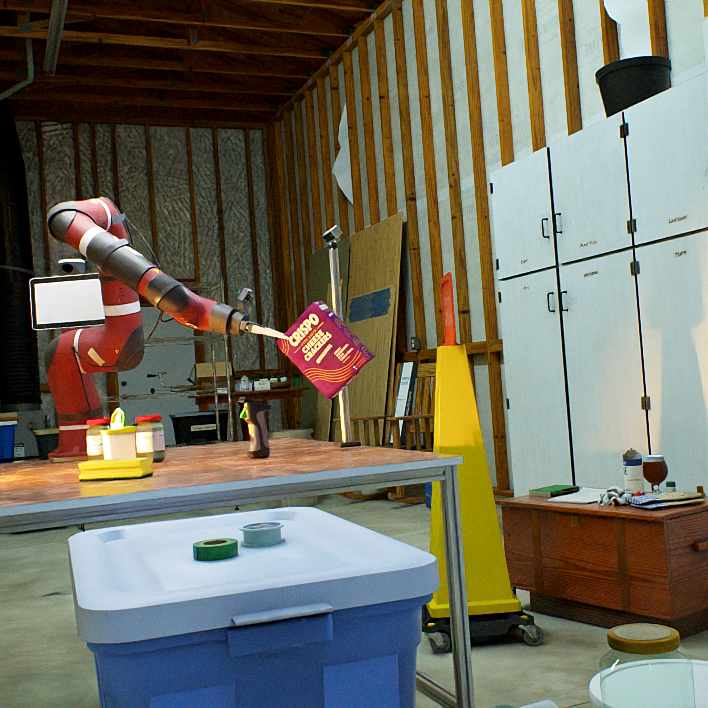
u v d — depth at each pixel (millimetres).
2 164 10024
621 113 4242
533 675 2777
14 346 9988
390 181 8388
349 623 1050
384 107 8403
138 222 11125
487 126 6835
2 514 1636
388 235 8301
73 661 3274
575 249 4631
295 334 2412
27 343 10063
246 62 10473
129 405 10901
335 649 1046
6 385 9990
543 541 3405
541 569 3417
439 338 7584
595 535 3198
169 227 11257
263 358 11550
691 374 3913
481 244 6847
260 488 1828
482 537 3139
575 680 2706
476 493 3157
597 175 4432
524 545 3487
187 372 11181
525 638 3072
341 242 9474
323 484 1879
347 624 1049
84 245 2436
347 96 9157
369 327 8475
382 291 8286
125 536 1497
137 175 11139
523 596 3747
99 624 955
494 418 6813
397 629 1070
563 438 4823
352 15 8889
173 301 2374
